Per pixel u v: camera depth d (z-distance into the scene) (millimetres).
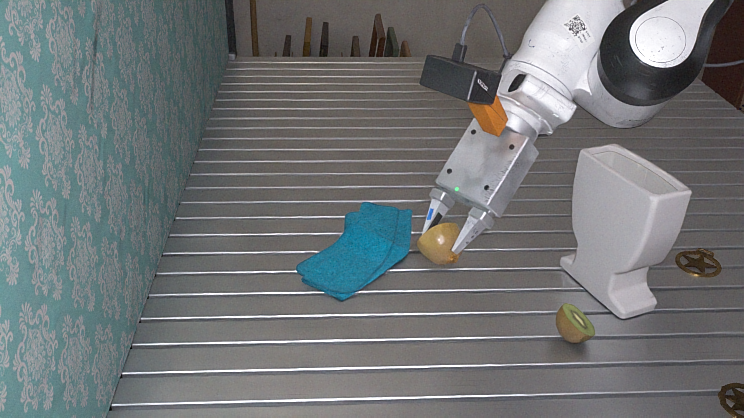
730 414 896
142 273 1046
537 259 1185
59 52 726
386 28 3166
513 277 1139
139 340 991
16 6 626
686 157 1531
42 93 682
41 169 678
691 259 1188
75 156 770
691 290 1120
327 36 2900
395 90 1831
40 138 676
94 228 831
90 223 817
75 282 767
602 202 1038
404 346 993
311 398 904
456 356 977
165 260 1158
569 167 1478
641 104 735
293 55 3209
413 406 897
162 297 1083
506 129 804
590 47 797
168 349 976
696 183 1430
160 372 939
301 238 1223
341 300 1074
